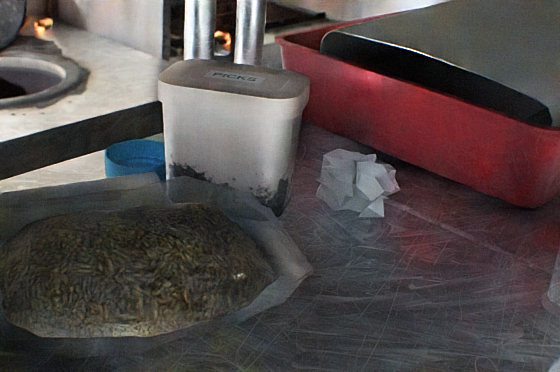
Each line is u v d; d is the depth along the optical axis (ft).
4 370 1.654
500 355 1.819
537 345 1.860
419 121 2.674
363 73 2.770
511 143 2.444
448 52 2.728
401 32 2.917
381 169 2.358
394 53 3.231
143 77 6.715
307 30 3.153
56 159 5.839
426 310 1.974
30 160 5.672
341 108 2.908
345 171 2.375
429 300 2.016
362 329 1.886
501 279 2.128
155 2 7.252
